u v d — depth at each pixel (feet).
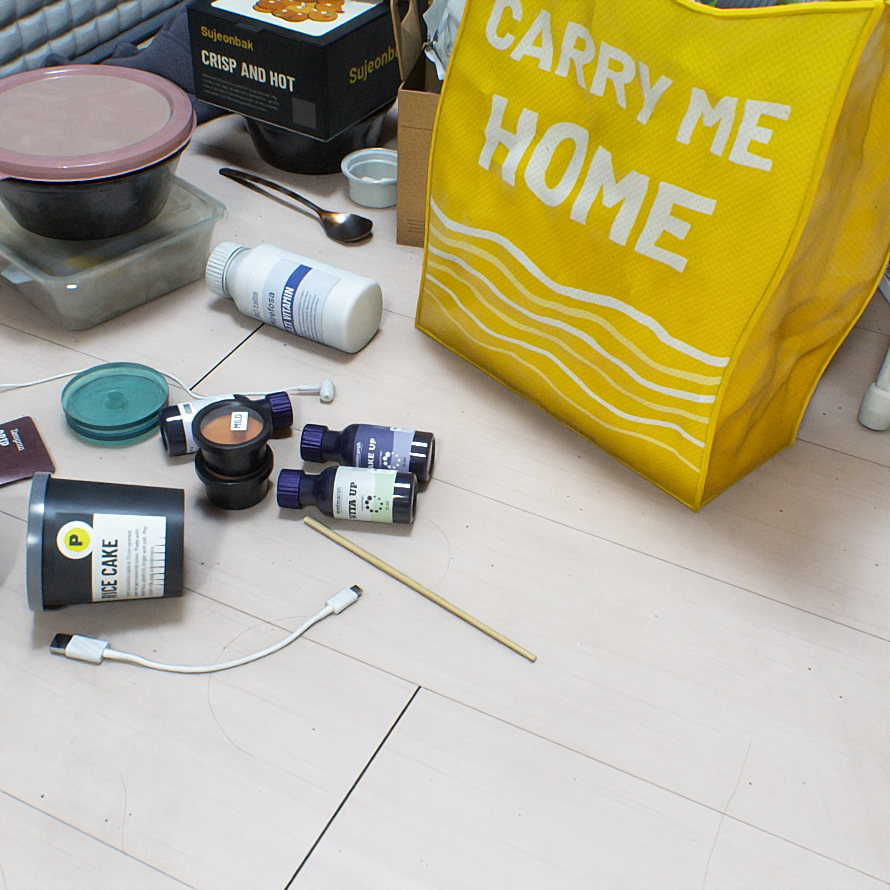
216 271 3.634
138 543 2.673
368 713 2.616
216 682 2.665
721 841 2.414
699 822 2.444
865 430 3.391
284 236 4.055
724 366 2.807
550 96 2.795
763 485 3.206
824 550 3.032
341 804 2.456
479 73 2.952
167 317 3.686
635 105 2.626
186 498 3.097
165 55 4.509
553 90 2.783
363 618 2.816
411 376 3.508
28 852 2.348
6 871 2.318
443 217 3.253
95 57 4.937
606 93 2.680
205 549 2.964
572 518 3.088
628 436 3.126
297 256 3.588
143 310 3.709
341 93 4.062
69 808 2.422
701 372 2.845
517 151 2.929
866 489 3.208
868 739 2.610
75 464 3.179
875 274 2.904
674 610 2.866
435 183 3.238
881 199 2.743
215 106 4.263
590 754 2.556
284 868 2.339
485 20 2.866
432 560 2.962
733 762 2.554
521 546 3.007
